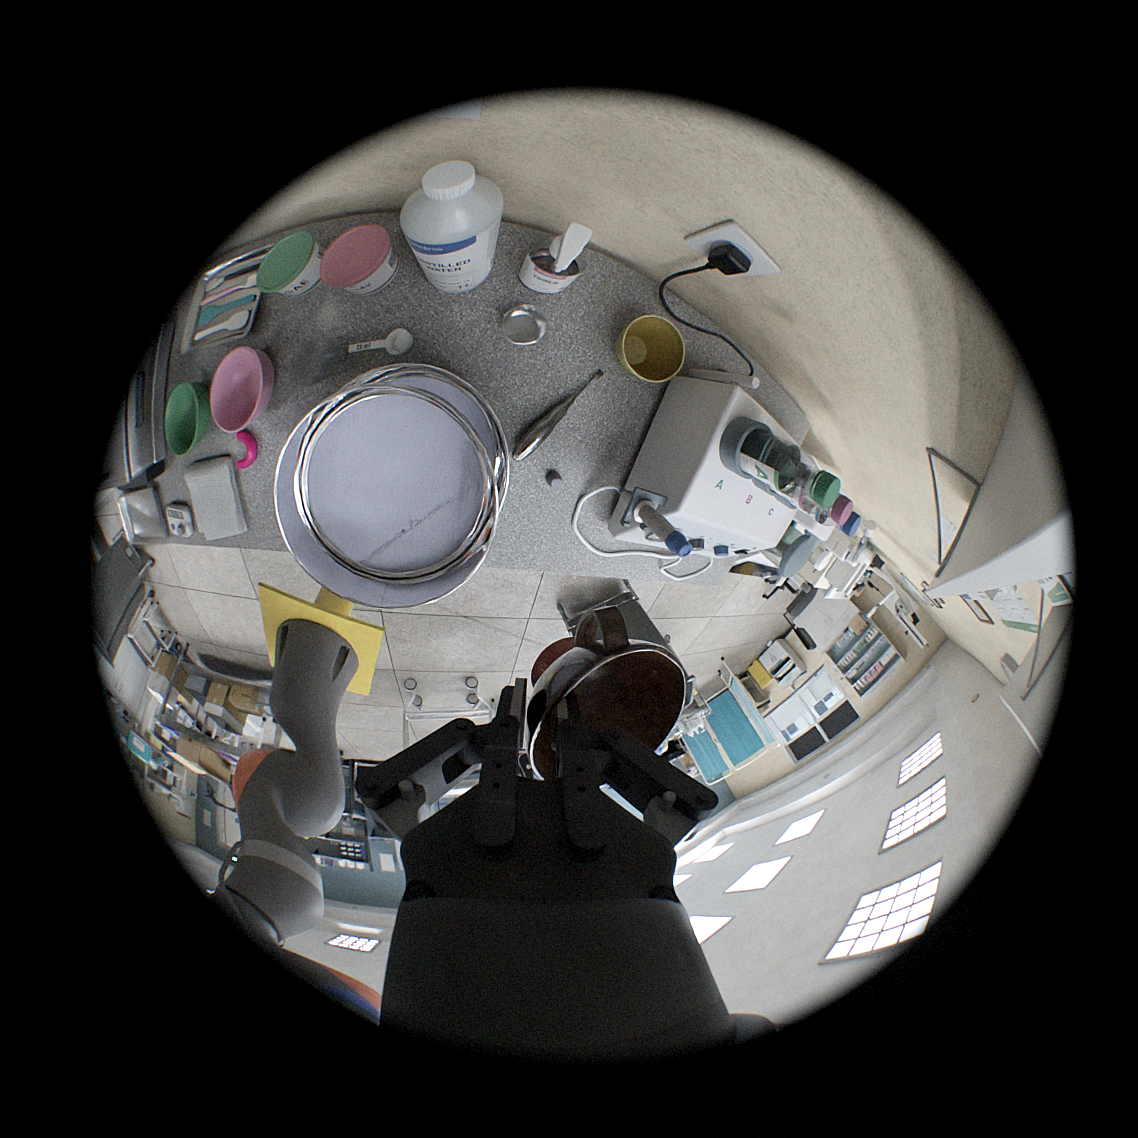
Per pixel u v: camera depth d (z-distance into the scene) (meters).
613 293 0.269
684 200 0.079
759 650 4.500
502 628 1.905
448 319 0.237
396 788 0.063
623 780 0.104
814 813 1.967
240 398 0.135
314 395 0.218
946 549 0.372
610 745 0.105
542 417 0.377
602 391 0.375
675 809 0.077
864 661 2.992
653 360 0.342
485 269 0.179
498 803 0.063
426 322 0.228
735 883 1.479
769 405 0.461
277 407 0.192
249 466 0.210
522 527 0.489
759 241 0.096
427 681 2.026
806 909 0.492
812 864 0.986
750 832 2.859
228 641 0.997
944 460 0.160
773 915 0.644
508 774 0.077
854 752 2.428
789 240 0.072
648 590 2.157
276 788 0.175
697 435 0.329
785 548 0.798
